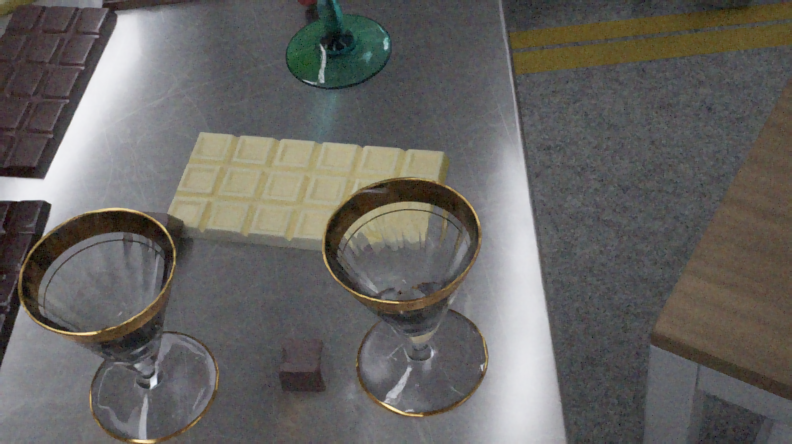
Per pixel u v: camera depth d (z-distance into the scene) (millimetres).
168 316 679
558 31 2048
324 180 721
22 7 844
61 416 645
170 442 629
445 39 797
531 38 2044
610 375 1629
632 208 1801
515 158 727
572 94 1956
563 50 2019
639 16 2053
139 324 561
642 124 1902
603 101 1940
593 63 1994
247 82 789
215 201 722
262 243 703
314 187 718
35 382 660
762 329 669
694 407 724
